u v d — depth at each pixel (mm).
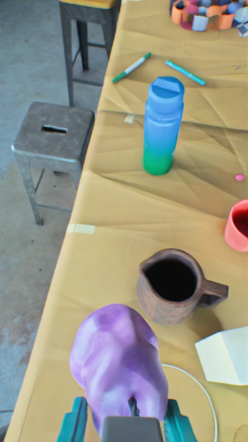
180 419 226
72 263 709
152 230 746
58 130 1419
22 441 562
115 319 312
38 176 1941
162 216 765
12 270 1646
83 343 310
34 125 1317
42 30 2626
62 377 602
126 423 165
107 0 1650
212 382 595
